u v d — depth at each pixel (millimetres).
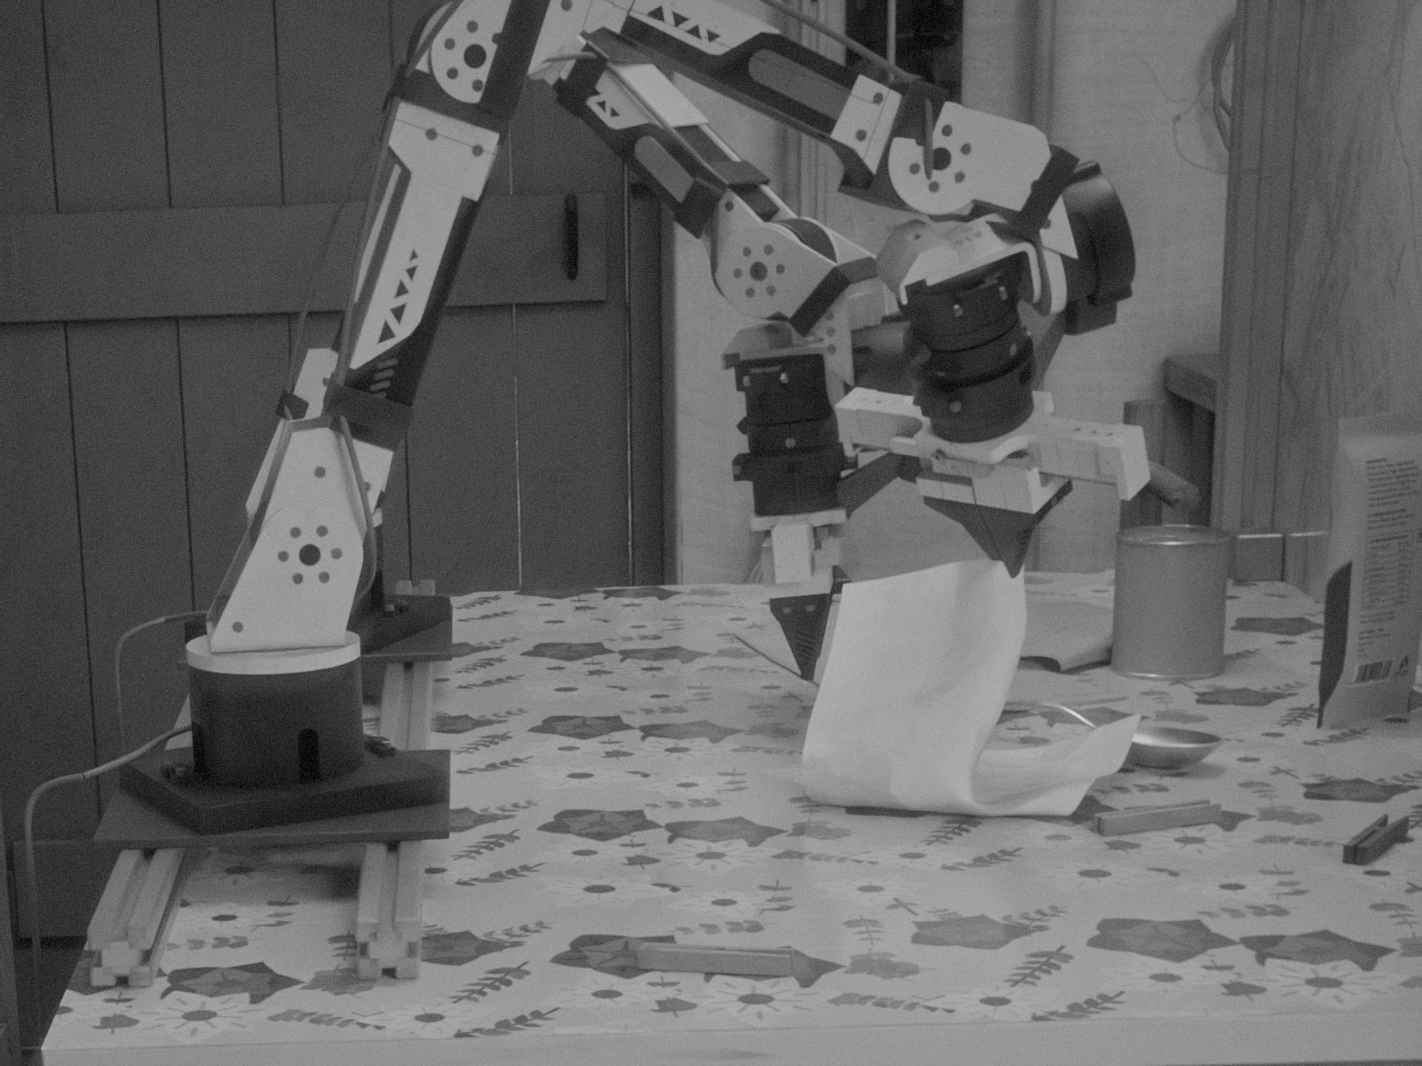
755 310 1823
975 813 1642
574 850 1624
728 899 1518
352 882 1579
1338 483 1783
